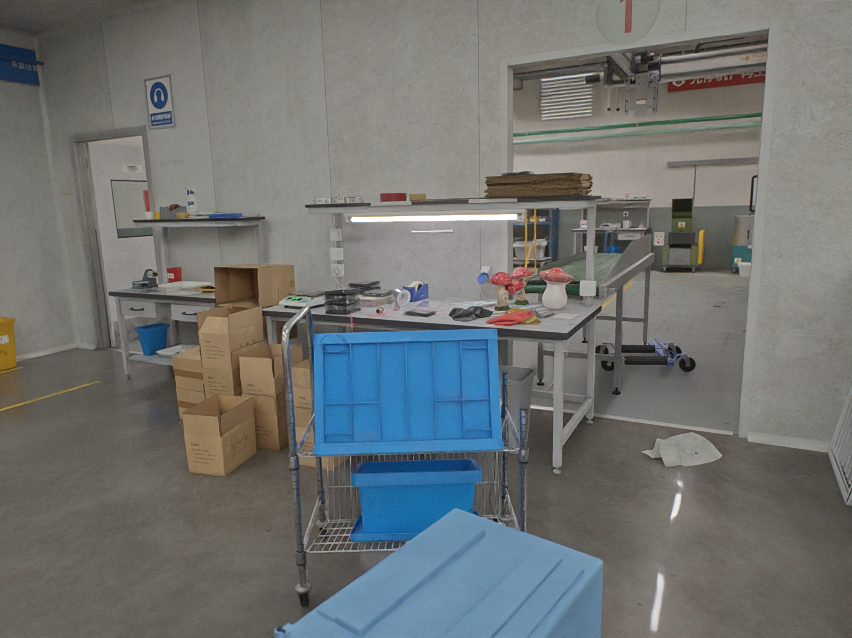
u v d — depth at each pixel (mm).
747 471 2997
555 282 3390
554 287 3426
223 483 3029
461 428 1948
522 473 1958
